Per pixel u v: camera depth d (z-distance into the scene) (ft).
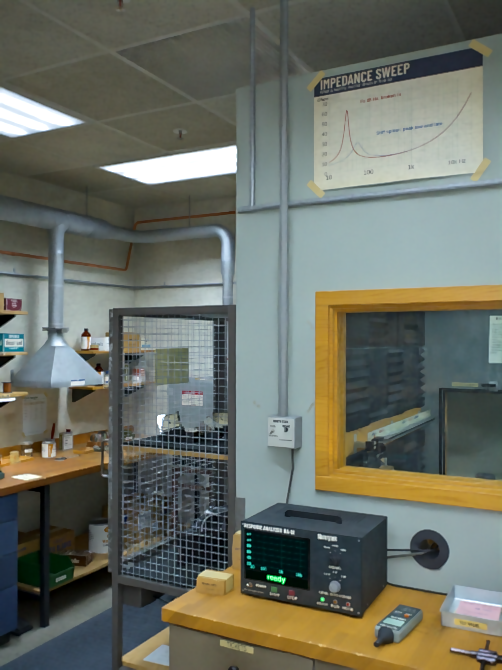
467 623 5.454
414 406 12.714
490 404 13.628
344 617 5.719
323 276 6.896
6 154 12.957
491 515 6.097
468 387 12.710
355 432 9.726
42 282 15.240
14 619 11.582
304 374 6.993
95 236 15.706
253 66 7.226
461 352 12.775
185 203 17.407
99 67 8.821
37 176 14.703
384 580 6.297
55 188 15.599
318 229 6.924
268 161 7.206
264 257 7.224
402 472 6.719
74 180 15.040
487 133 6.128
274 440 6.935
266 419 7.205
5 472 12.645
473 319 12.671
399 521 6.505
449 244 6.287
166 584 7.993
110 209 17.326
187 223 17.374
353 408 9.521
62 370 14.170
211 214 16.820
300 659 5.343
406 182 6.485
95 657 11.104
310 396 6.960
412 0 7.075
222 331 10.611
